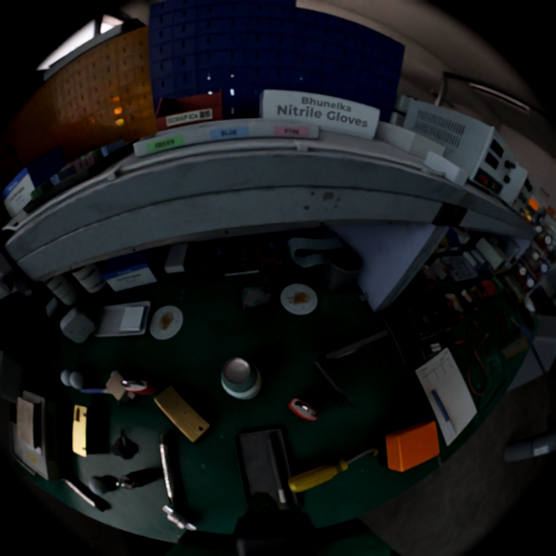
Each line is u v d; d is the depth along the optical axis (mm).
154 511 152
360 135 266
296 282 488
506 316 451
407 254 308
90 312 388
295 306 443
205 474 224
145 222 140
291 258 541
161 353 353
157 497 174
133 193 115
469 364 347
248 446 262
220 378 336
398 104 362
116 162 151
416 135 231
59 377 261
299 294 464
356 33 170
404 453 172
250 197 151
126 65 173
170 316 406
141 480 169
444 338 401
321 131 250
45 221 88
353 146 182
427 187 168
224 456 249
